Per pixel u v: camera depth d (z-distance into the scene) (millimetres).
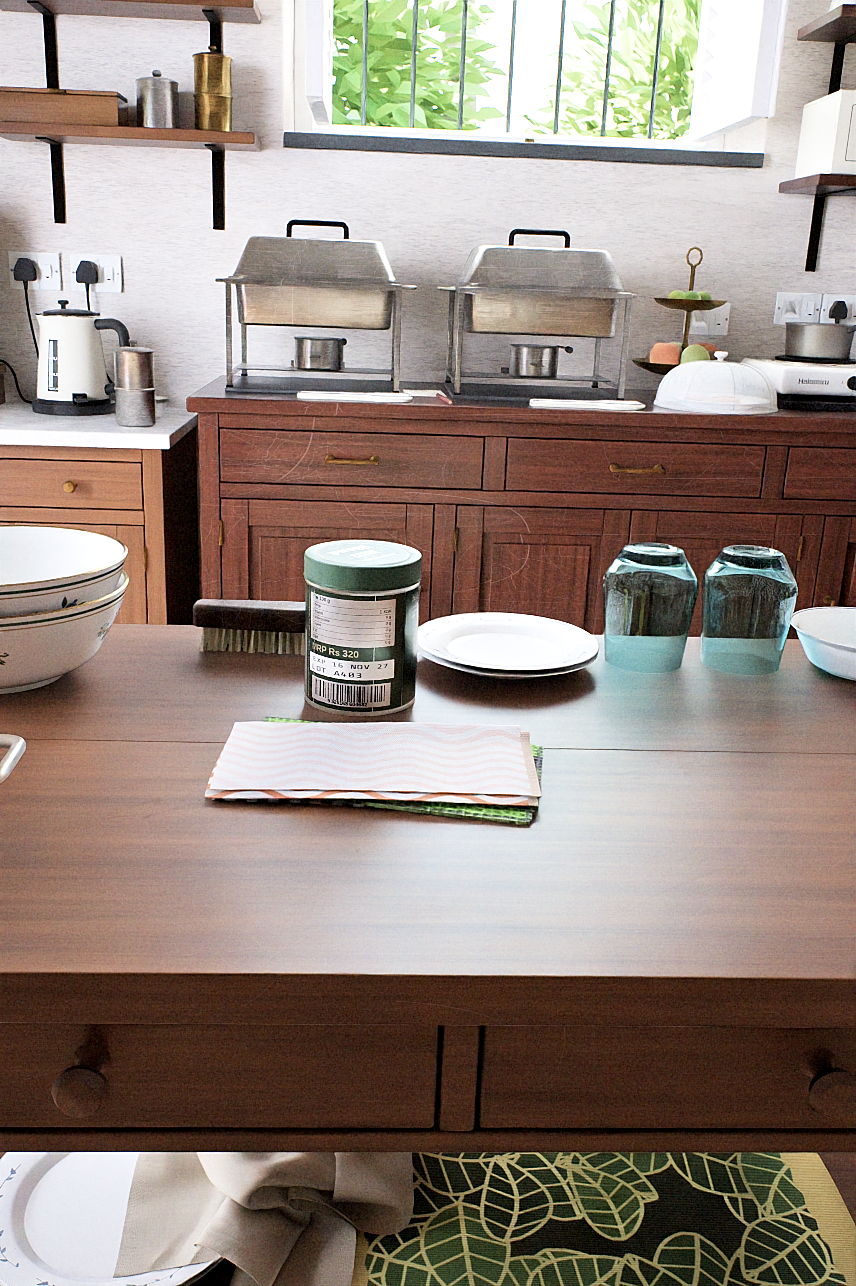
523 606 2372
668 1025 618
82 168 2554
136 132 2387
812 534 2348
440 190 2598
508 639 1138
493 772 828
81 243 2601
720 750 913
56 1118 666
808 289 2698
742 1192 1143
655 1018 617
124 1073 658
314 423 2238
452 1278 1031
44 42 2469
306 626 966
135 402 2324
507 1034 661
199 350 2683
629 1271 1046
